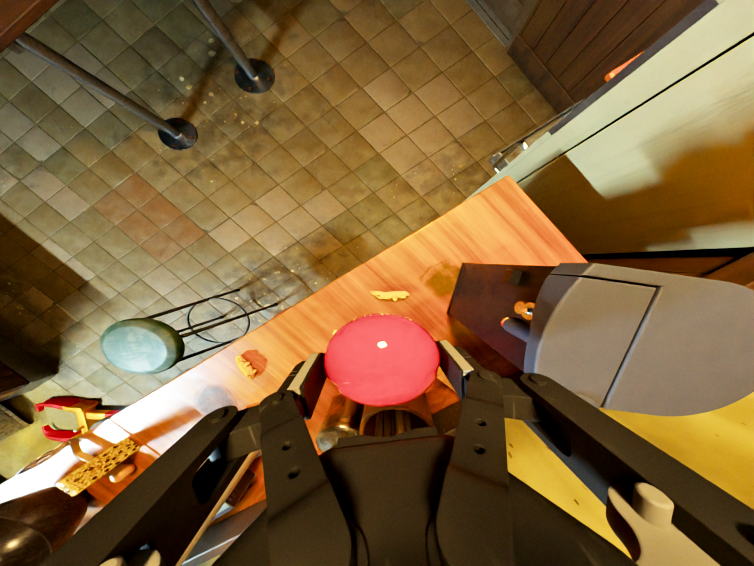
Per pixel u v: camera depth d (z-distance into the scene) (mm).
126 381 1417
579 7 796
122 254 1272
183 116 1142
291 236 1240
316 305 357
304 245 1247
